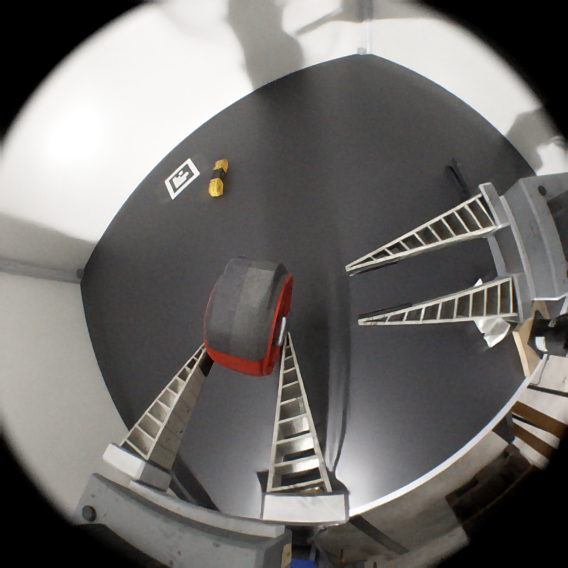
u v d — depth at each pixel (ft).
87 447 0.717
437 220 0.264
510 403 0.552
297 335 0.961
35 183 0.546
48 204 0.787
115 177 1.218
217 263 1.113
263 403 0.961
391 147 0.935
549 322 0.399
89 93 0.422
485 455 1.965
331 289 0.947
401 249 0.323
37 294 0.967
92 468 0.608
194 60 0.727
